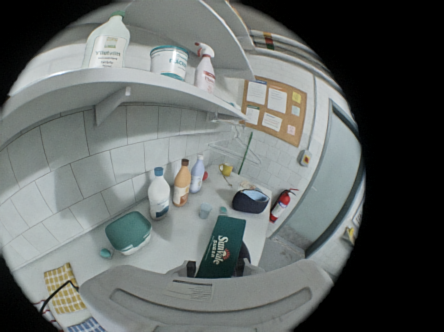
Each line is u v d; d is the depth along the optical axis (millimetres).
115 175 424
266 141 977
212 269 96
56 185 243
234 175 941
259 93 780
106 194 423
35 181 171
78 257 280
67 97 80
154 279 75
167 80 130
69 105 133
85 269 253
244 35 198
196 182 655
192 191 689
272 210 1055
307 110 461
